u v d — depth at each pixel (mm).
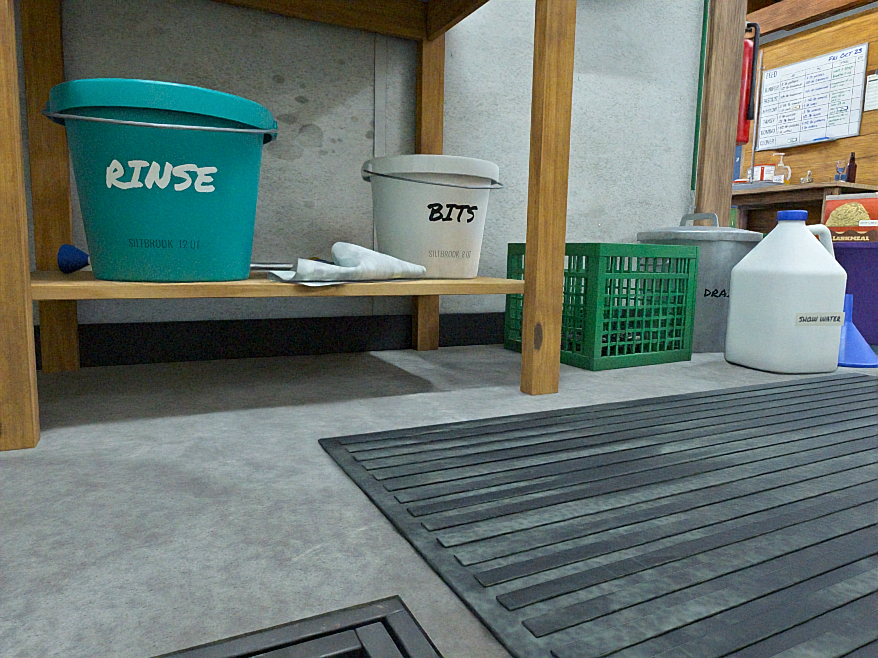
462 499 588
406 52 1448
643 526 543
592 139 1727
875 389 1137
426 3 1406
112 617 402
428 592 440
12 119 682
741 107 1991
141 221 812
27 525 530
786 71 5462
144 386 1063
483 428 836
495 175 1142
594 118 1721
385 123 1446
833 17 8030
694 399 1035
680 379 1229
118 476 647
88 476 645
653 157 1838
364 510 576
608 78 1726
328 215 1411
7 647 370
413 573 465
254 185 924
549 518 550
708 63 1899
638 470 678
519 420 871
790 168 5473
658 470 687
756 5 6160
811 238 1328
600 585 444
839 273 1301
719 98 1911
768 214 5681
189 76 1245
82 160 814
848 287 1845
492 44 1548
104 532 520
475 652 375
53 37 1096
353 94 1403
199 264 853
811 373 1316
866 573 465
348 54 1386
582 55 1677
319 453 734
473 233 1140
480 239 1173
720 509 584
